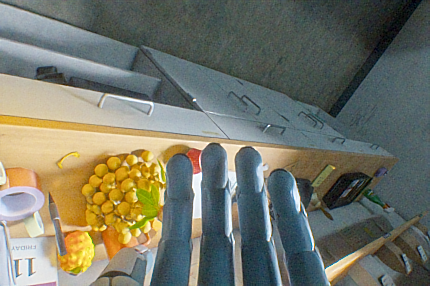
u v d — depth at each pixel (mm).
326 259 1353
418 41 2443
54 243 635
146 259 134
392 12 2486
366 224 1947
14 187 458
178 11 1413
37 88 575
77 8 1169
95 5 1198
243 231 132
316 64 2341
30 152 489
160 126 694
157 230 824
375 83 2679
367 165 1752
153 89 1140
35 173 515
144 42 1415
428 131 2351
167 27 1432
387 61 2615
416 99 2428
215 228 136
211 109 999
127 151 608
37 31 1052
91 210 625
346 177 1646
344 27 2239
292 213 116
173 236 132
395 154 2518
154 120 706
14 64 826
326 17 2049
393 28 2592
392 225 2171
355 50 2537
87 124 554
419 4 2453
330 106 2941
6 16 975
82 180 590
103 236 711
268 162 1001
